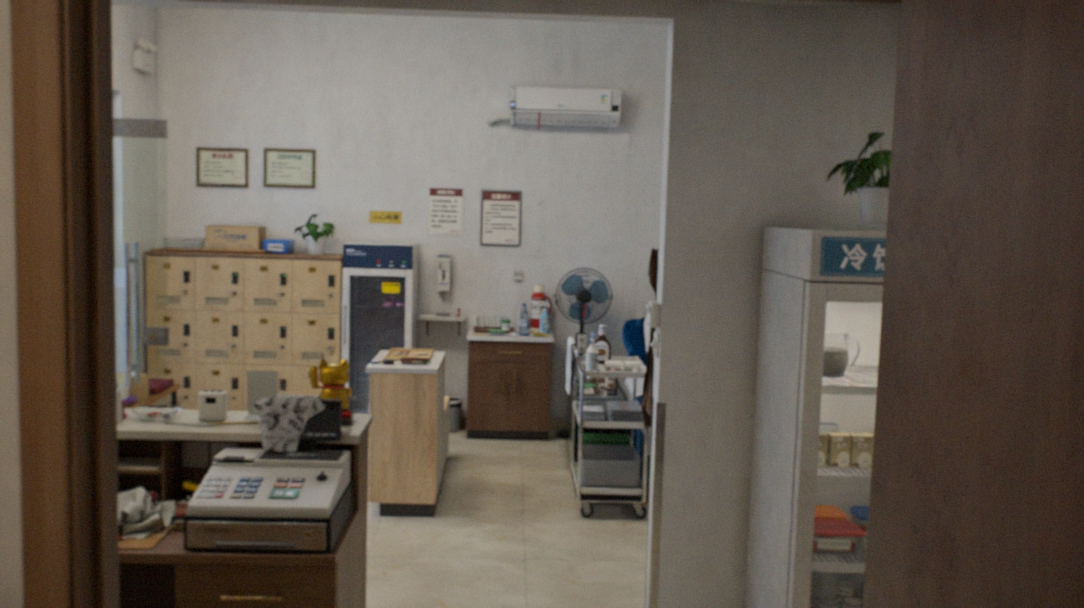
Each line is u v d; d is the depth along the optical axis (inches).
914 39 41.50
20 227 42.77
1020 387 30.53
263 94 302.35
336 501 113.92
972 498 33.91
